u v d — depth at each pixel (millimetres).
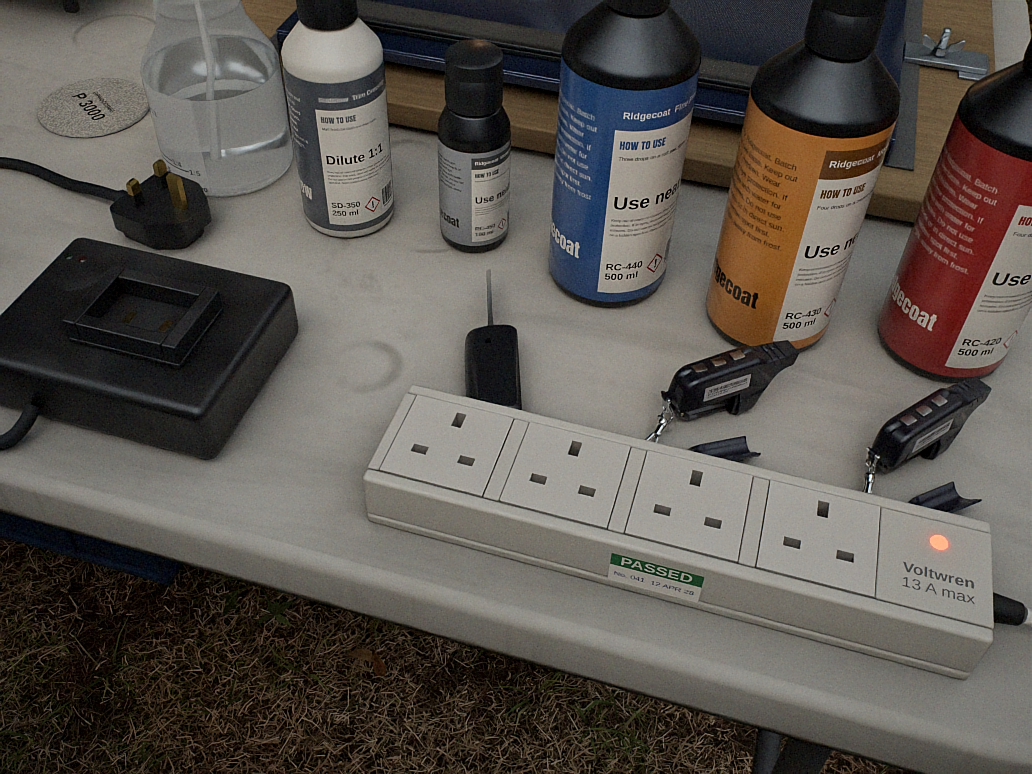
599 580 456
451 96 551
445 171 581
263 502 485
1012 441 524
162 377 485
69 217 632
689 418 524
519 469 461
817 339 561
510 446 470
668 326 577
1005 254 485
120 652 1245
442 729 1187
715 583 433
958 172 479
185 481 493
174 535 481
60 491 488
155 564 1263
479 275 604
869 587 422
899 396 544
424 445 469
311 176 594
